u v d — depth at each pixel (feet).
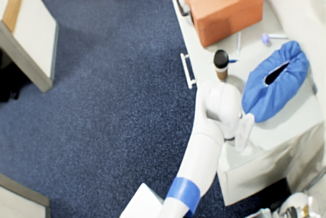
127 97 6.775
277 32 3.089
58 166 6.620
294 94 2.569
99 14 8.734
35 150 7.170
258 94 2.602
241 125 2.066
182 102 6.180
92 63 7.781
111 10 8.583
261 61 2.999
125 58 7.380
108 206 5.688
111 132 6.492
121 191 5.745
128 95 6.791
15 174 7.087
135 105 6.587
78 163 6.440
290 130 2.544
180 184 1.333
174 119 6.065
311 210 1.726
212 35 3.180
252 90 2.645
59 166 6.609
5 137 7.993
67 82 7.845
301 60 2.485
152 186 5.565
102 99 7.038
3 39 5.858
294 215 1.659
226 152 2.703
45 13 8.530
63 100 7.578
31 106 8.067
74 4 9.688
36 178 6.720
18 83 8.972
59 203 6.130
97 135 6.599
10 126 8.115
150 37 7.398
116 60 7.470
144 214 3.280
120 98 6.839
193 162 1.393
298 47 2.529
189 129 5.838
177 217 1.224
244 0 2.858
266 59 2.746
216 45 3.310
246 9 2.988
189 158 1.425
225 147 2.729
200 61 3.287
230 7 2.892
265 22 3.212
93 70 7.635
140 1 8.255
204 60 3.273
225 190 3.557
